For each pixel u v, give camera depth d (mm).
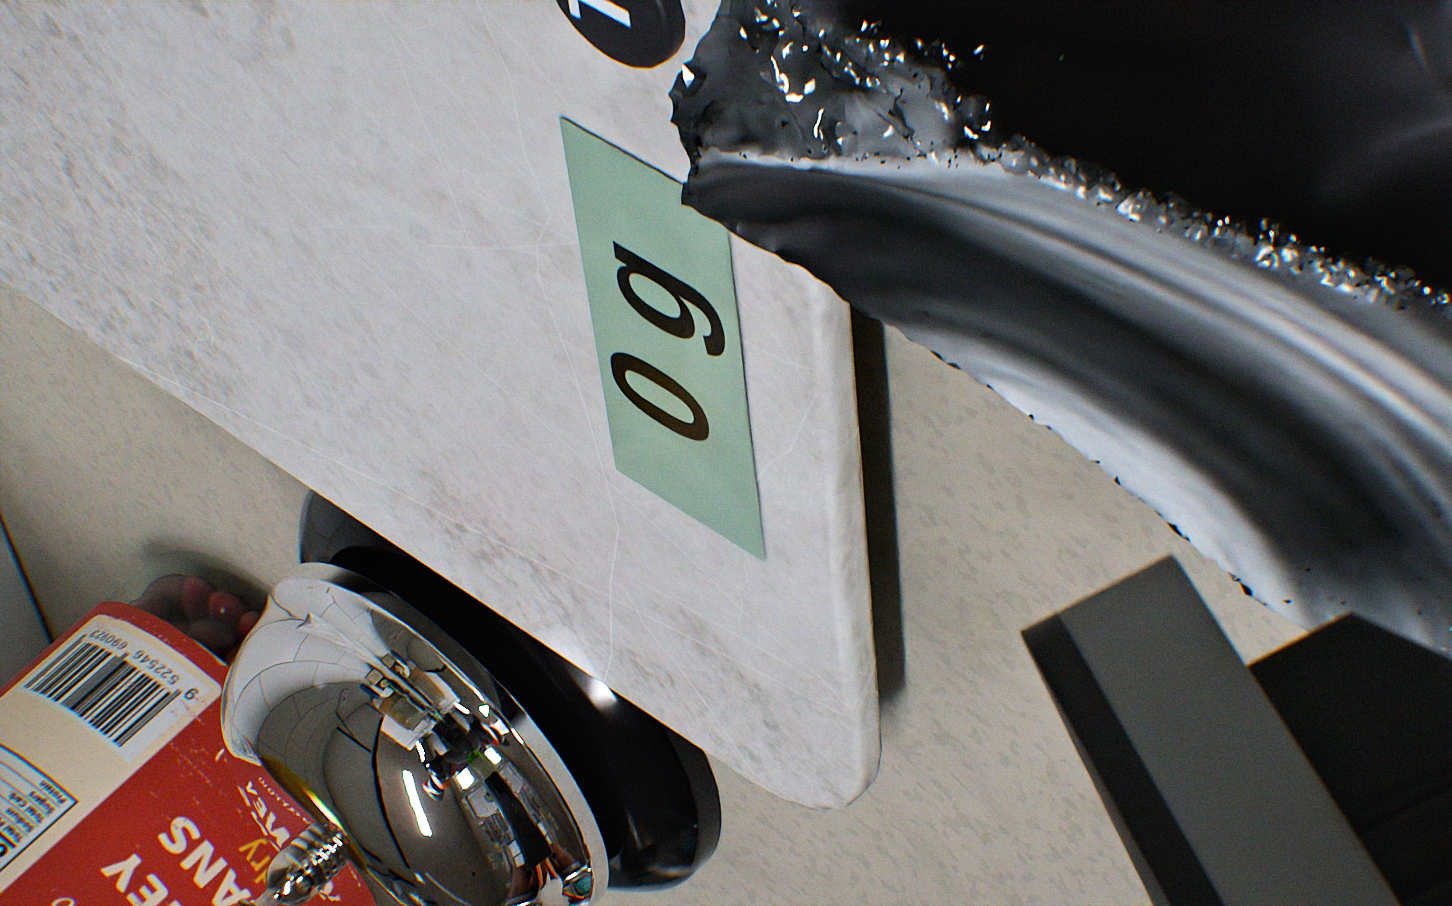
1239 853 112
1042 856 436
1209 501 293
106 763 541
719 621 414
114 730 545
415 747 475
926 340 291
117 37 425
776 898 506
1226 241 258
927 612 415
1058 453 370
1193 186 256
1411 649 122
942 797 445
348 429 455
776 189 285
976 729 426
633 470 402
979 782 435
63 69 443
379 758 475
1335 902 108
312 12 384
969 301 285
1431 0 242
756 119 269
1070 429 294
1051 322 282
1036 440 372
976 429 379
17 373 587
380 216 406
